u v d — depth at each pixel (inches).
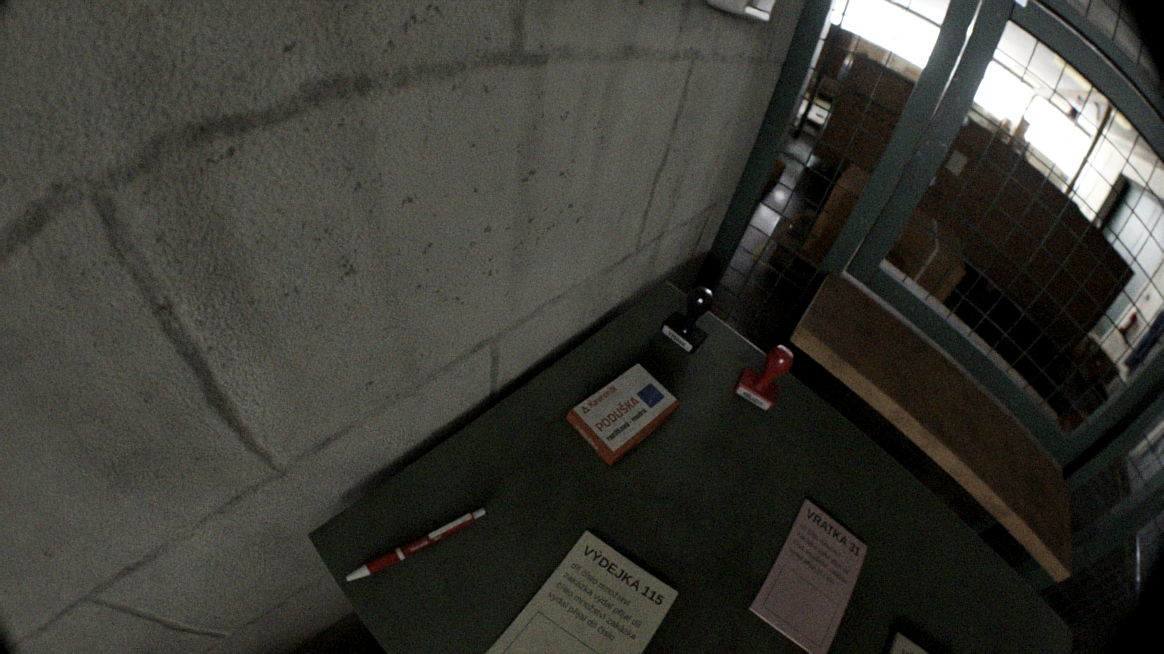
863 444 18.16
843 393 69.34
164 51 3.56
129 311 5.10
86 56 2.59
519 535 13.69
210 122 4.82
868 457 17.62
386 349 11.53
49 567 4.34
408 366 12.77
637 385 18.25
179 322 6.11
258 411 8.89
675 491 15.63
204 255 5.96
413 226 9.71
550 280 16.23
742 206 27.41
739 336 22.29
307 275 8.13
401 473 14.51
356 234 8.56
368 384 11.76
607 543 13.89
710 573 13.37
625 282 22.14
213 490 8.73
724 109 18.47
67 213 3.43
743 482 16.18
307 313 8.67
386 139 7.71
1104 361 93.01
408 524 13.24
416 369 13.18
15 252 2.78
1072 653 24.53
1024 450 15.91
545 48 9.07
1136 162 89.90
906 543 14.28
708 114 17.55
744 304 82.37
